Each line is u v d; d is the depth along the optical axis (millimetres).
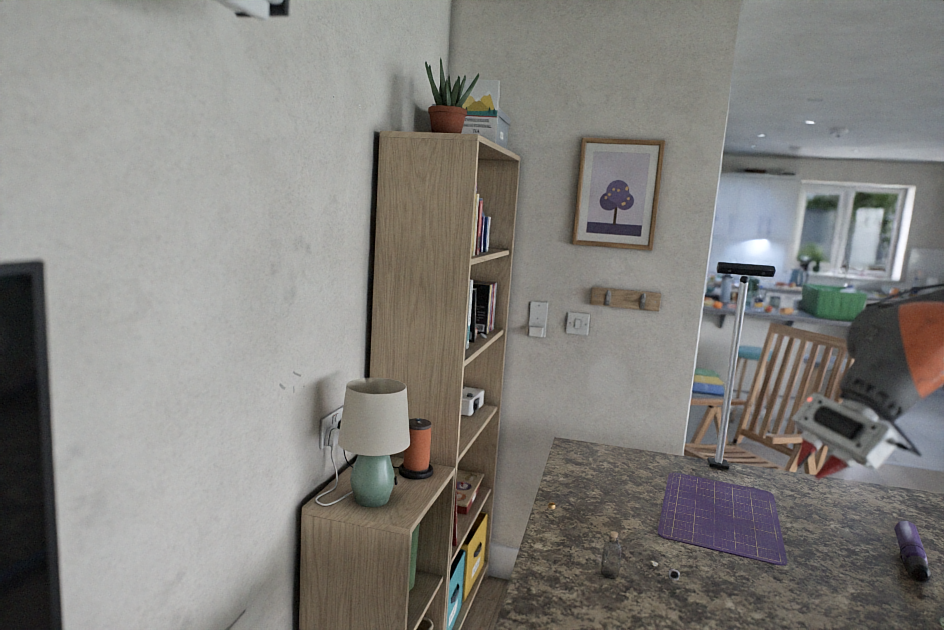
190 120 1119
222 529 1347
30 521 763
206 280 1209
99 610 1034
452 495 1956
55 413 913
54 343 899
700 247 2338
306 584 1671
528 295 2535
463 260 1855
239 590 1436
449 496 1955
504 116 2255
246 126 1278
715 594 1354
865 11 2370
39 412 759
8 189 808
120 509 1056
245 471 1409
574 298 2488
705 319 5293
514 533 2705
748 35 2774
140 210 1029
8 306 707
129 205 1005
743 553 1526
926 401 6148
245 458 1403
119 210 987
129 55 972
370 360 1983
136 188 1015
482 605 2542
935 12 2327
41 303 747
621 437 2521
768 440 2800
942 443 4916
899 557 1558
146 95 1014
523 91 2422
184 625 1255
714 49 2227
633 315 2438
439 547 1991
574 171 2416
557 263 2485
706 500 1806
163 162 1067
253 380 1401
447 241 1859
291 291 1518
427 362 1933
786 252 7429
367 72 1792
